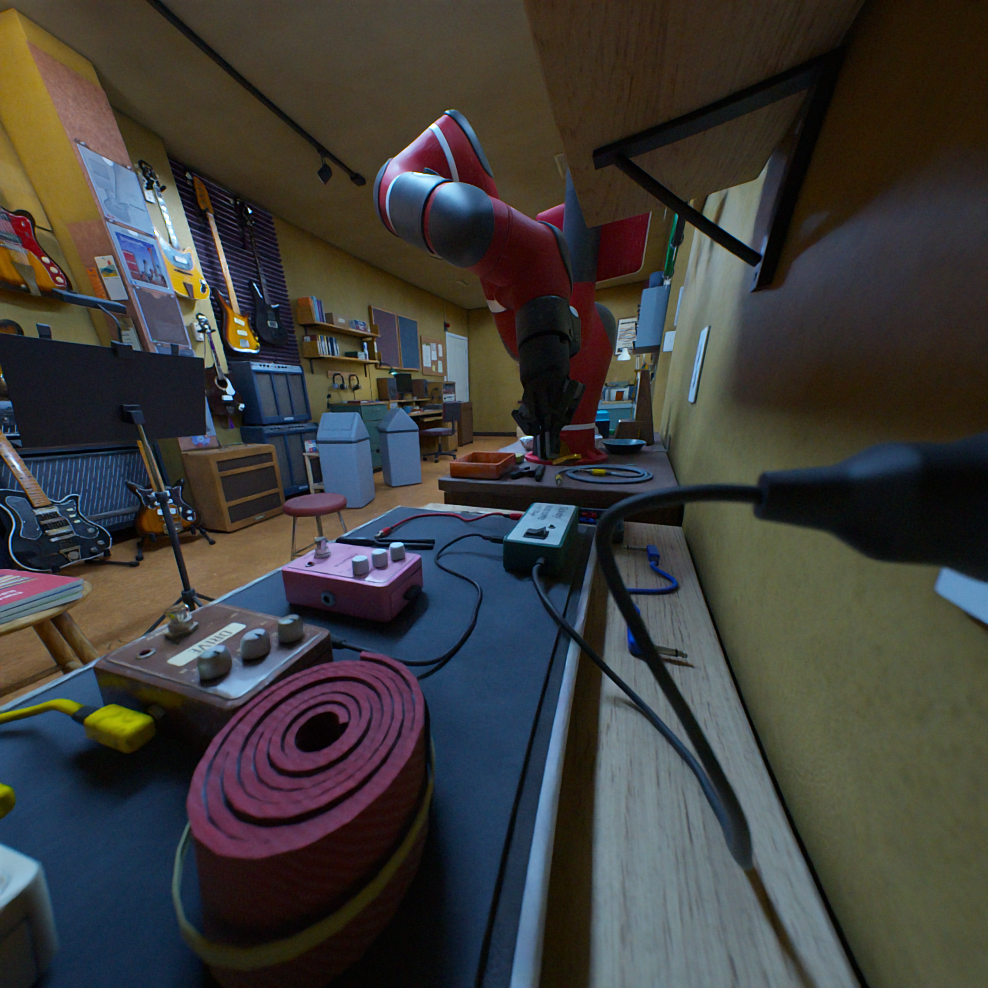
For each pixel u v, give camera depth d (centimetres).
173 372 147.4
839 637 18.7
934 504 9.2
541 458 56.8
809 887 19.6
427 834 17.6
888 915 16.6
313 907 13.3
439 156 78.2
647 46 28.8
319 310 426.5
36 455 250.4
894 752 15.6
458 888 16.0
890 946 16.7
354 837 13.4
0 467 233.2
